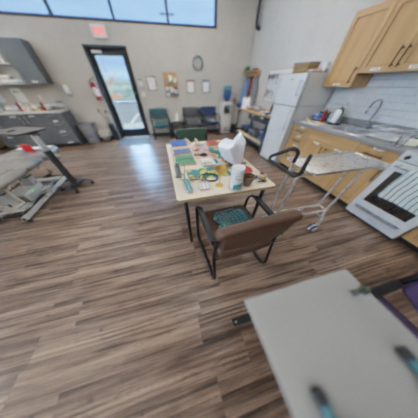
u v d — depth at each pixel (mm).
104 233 1746
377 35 1601
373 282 1303
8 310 1155
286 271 1383
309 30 2518
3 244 1633
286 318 548
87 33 3174
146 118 4571
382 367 453
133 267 1421
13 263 1459
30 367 921
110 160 3419
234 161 1393
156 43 3517
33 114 3505
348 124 2237
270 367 916
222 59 4014
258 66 3884
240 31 3716
